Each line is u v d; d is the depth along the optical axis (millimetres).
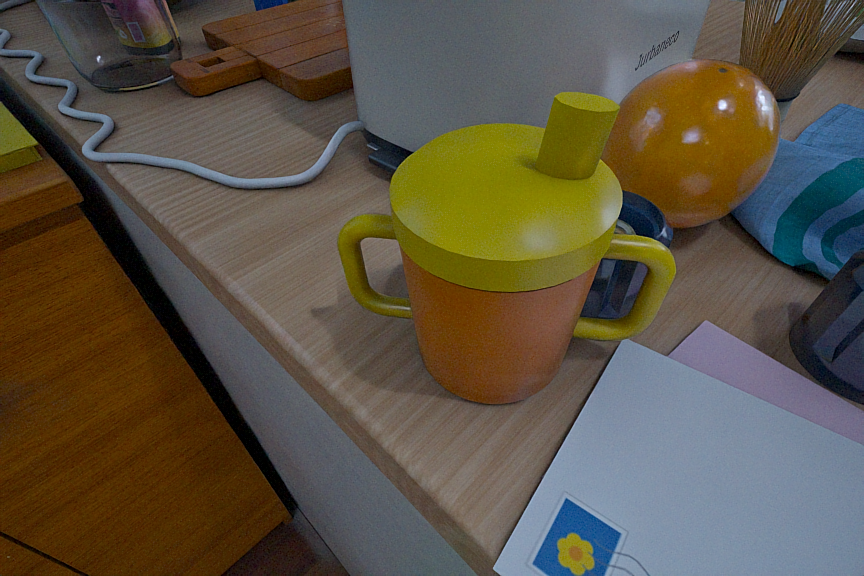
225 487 777
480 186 141
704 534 153
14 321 441
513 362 167
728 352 203
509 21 219
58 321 468
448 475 173
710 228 265
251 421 676
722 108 207
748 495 161
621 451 172
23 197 388
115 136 363
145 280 694
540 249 129
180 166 322
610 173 152
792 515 156
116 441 584
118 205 412
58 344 478
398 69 272
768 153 215
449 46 241
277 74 407
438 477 172
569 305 154
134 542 692
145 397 581
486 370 172
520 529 155
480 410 191
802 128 338
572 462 170
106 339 510
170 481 682
